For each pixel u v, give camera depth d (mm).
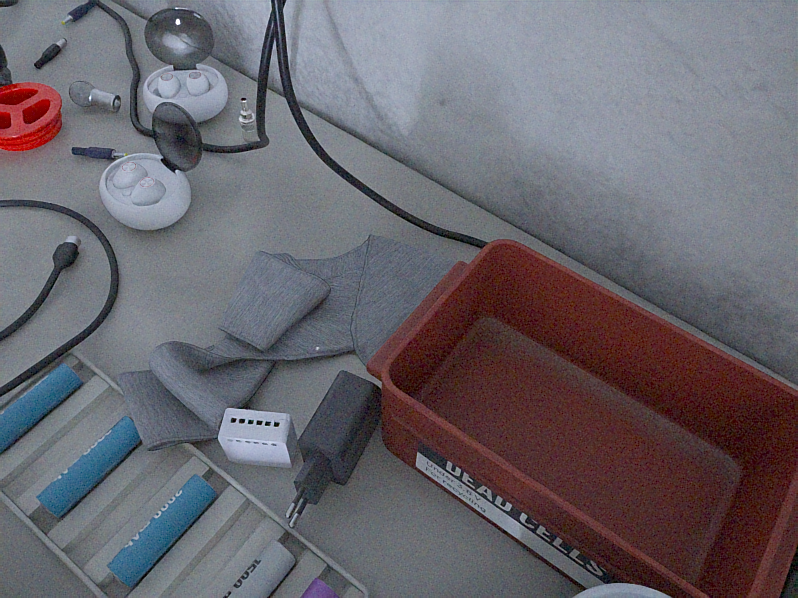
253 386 409
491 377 424
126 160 507
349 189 532
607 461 391
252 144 526
